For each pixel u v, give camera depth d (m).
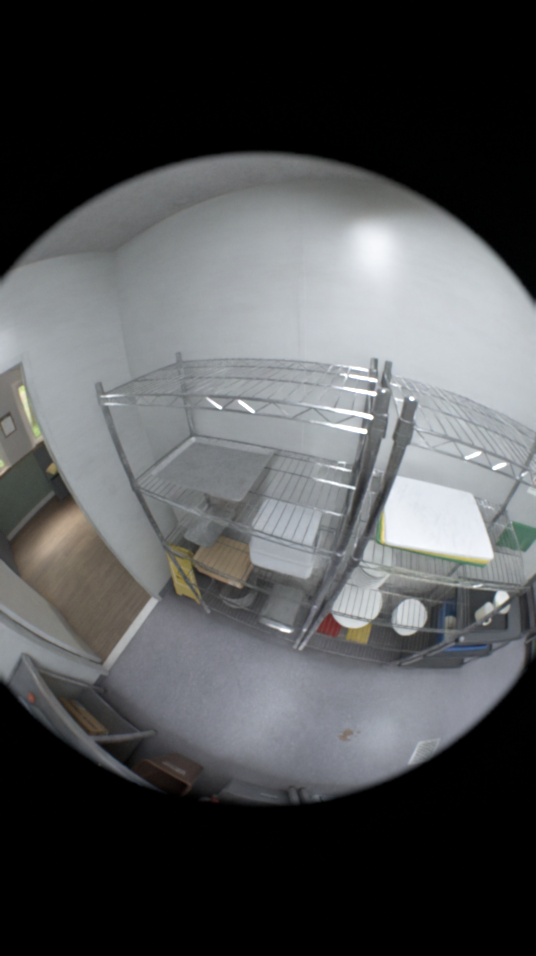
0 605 0.460
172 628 1.515
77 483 0.907
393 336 0.518
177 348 0.848
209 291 0.641
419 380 0.558
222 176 0.201
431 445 0.656
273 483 1.093
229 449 0.936
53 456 0.775
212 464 0.857
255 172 0.190
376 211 0.244
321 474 0.946
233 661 1.321
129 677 1.104
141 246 0.539
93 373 0.835
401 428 0.296
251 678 1.210
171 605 1.683
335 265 0.446
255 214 0.381
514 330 0.247
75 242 0.294
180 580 1.644
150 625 1.515
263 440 0.968
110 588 1.752
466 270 0.236
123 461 0.723
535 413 0.333
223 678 1.207
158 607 1.658
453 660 0.877
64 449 0.801
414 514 0.559
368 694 0.986
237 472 0.810
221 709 0.999
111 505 1.145
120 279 0.681
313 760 0.599
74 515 2.529
